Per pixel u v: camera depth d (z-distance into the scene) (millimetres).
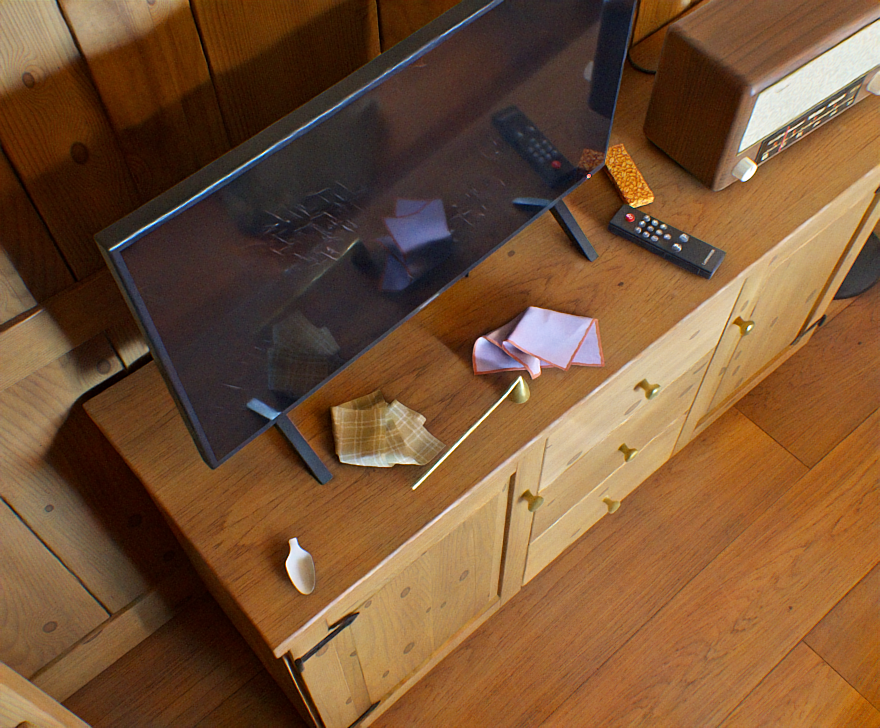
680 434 1918
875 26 1404
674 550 1994
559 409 1299
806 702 1838
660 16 1704
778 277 1622
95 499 1506
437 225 1204
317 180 976
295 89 1214
